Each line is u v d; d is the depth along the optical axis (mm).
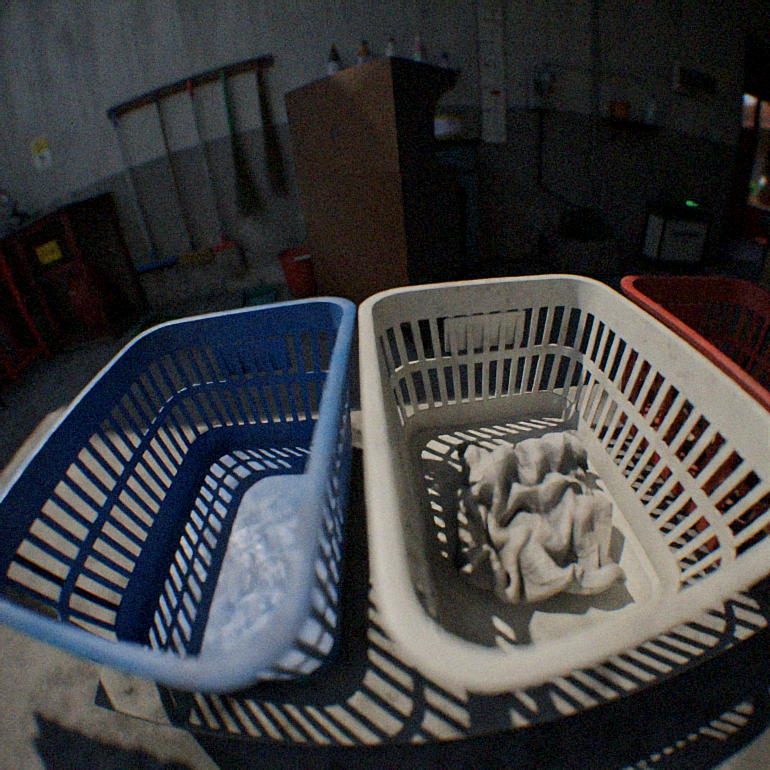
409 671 367
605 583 376
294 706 330
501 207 2268
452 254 1506
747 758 293
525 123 1918
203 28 1346
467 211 1892
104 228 1991
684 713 416
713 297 613
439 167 1231
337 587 397
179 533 534
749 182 3284
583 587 395
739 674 434
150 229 2074
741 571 164
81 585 693
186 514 568
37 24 937
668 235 2172
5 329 1746
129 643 344
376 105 980
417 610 186
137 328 2057
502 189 2191
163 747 417
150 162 1799
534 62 1665
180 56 1424
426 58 1648
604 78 1702
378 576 206
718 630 330
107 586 362
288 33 1469
